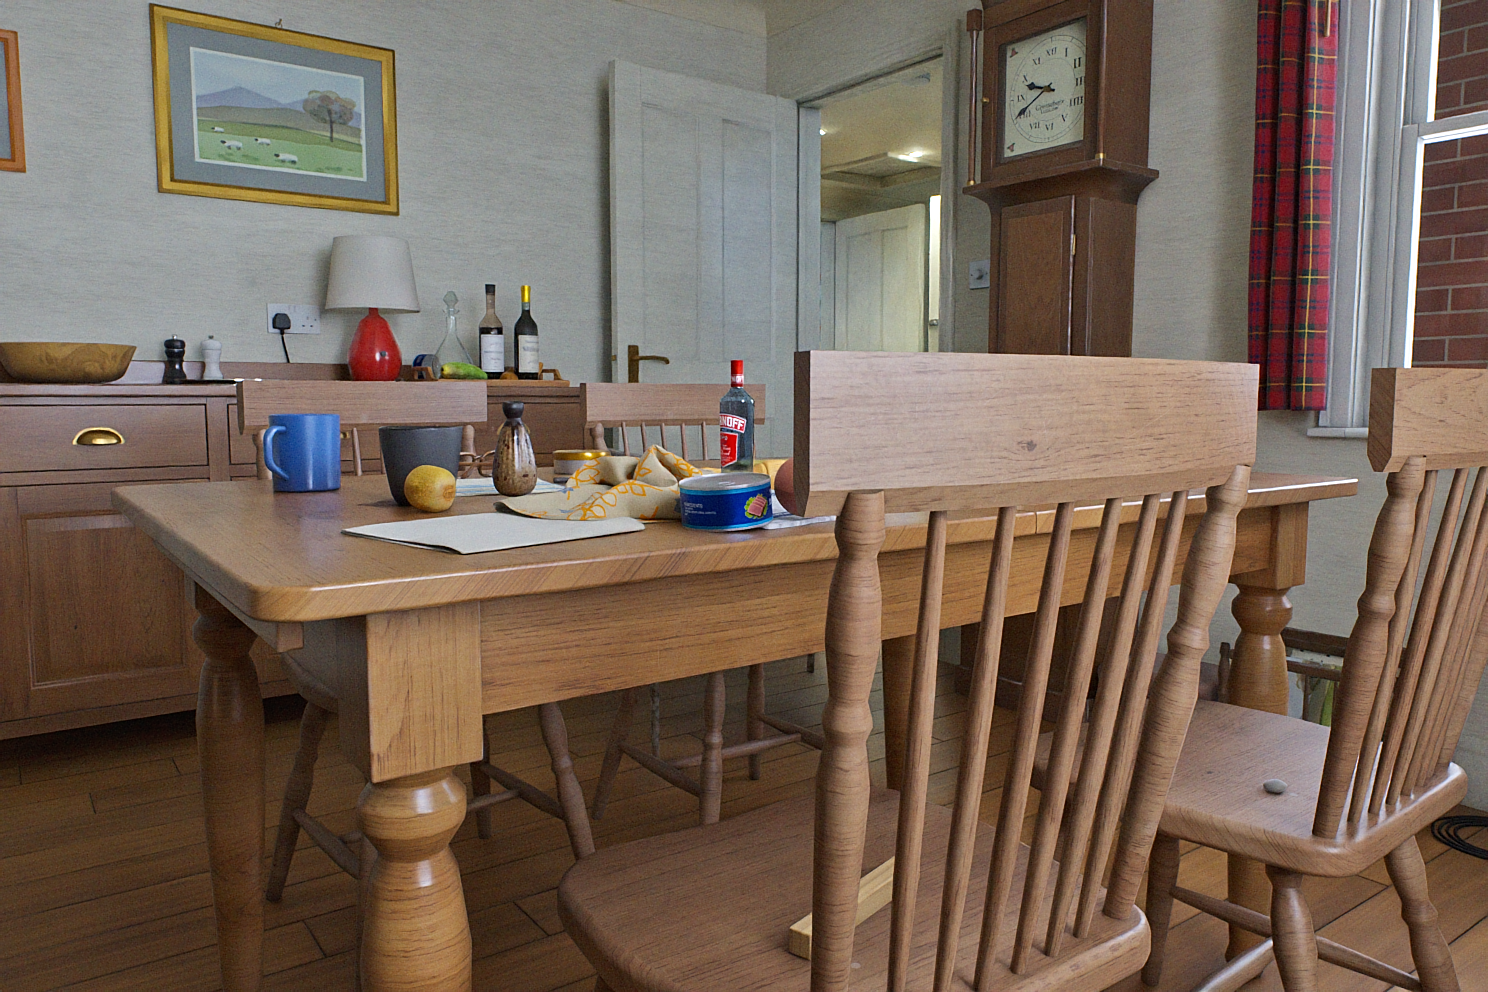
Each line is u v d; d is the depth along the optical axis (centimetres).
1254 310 243.3
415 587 71.0
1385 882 189.6
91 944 167.9
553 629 83.4
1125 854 84.8
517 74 348.4
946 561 109.8
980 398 60.2
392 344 303.5
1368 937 170.3
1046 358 62.5
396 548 83.1
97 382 258.6
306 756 176.6
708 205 372.7
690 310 372.3
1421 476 91.0
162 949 166.4
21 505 238.4
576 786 173.6
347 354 302.9
